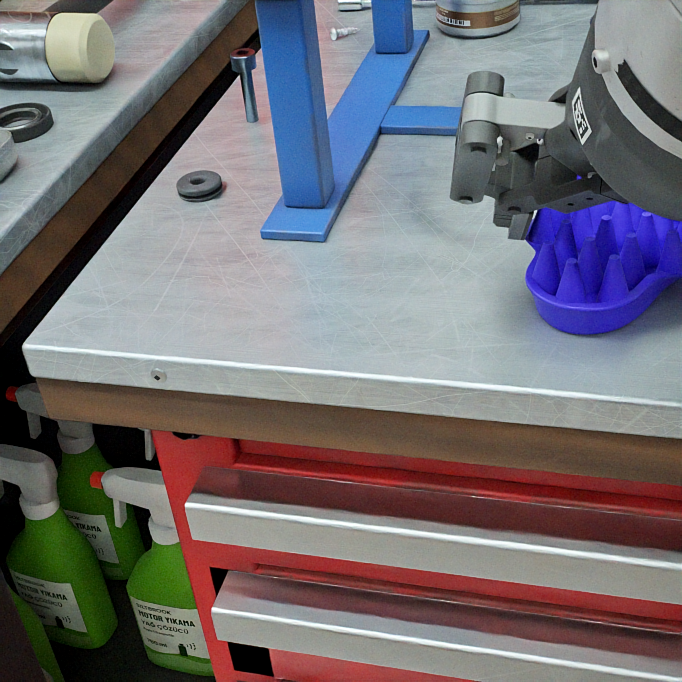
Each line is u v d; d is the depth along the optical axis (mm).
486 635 497
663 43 245
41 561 1138
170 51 636
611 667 477
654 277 412
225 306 452
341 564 519
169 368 429
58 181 522
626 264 413
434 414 409
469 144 346
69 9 638
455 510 464
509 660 488
